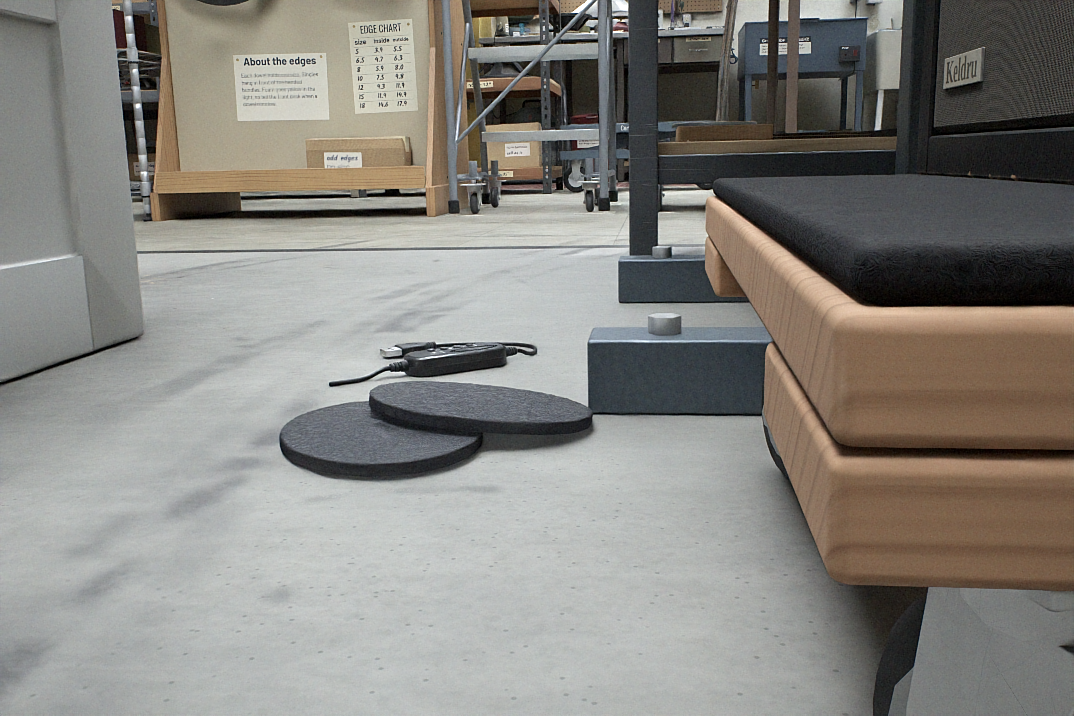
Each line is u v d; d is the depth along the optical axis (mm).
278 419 644
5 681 322
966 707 189
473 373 768
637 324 972
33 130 807
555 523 450
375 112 3009
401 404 590
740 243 286
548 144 4423
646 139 1176
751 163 1171
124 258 930
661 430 597
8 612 373
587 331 940
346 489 503
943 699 196
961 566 135
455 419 562
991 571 135
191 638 349
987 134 379
